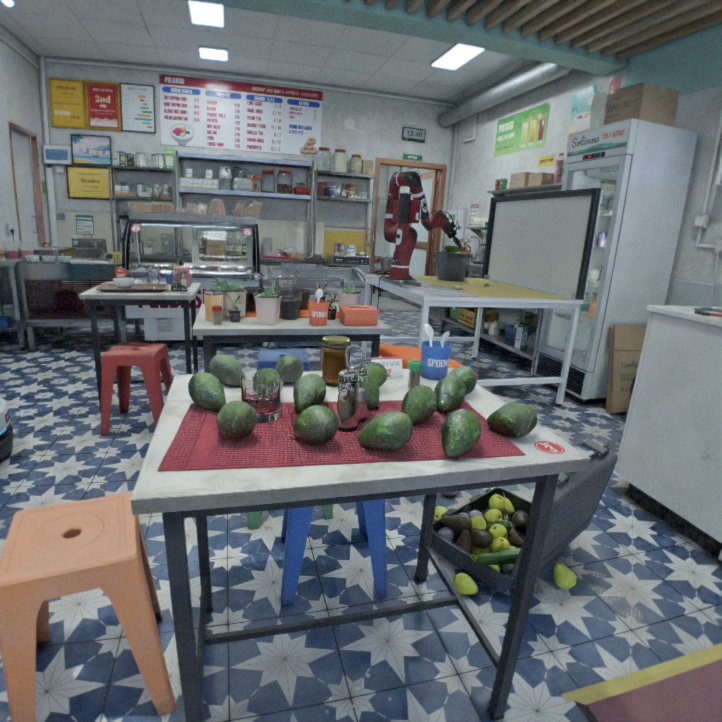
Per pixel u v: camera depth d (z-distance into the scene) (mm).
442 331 5648
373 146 6246
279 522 1821
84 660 1166
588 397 3325
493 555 1501
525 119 4858
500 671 1048
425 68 5101
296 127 5923
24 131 4709
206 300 1870
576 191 3047
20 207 4829
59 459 2176
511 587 1532
